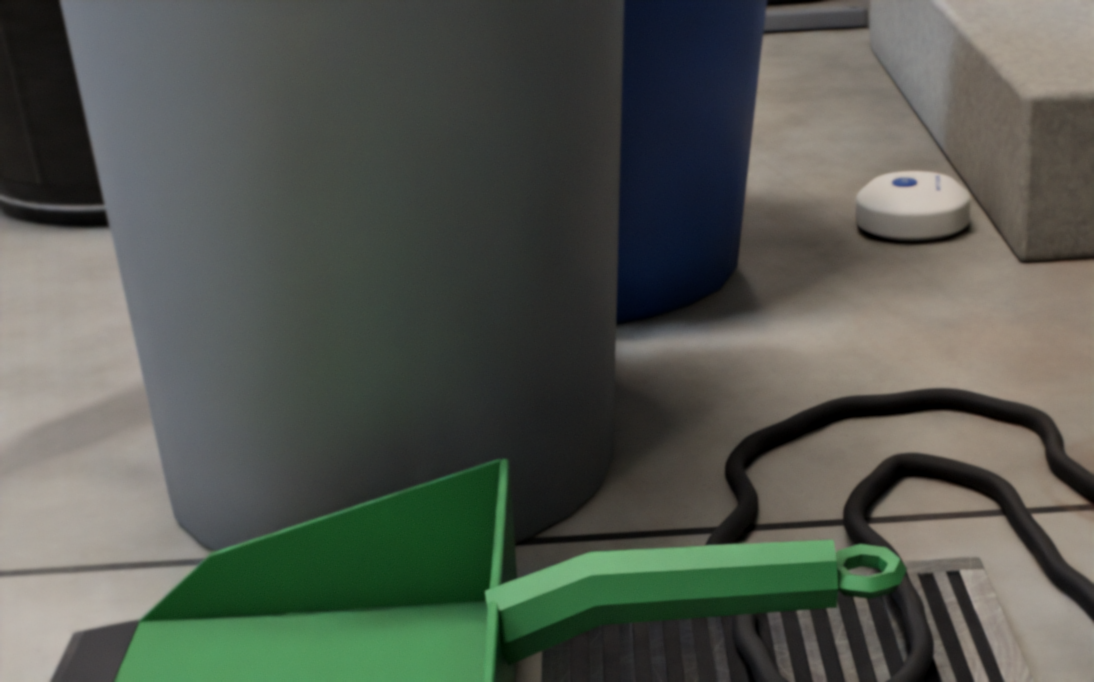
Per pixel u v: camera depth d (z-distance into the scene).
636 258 1.106
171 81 0.752
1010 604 0.791
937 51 1.433
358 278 0.776
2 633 0.803
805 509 0.882
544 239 0.811
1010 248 1.224
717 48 1.082
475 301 0.797
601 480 0.906
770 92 1.644
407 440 0.810
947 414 0.978
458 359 0.804
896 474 0.902
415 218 0.771
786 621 0.781
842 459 0.932
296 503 0.824
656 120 1.072
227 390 0.810
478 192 0.779
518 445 0.839
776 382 1.028
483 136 0.771
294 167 0.753
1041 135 1.161
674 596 0.664
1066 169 1.170
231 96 0.744
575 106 0.803
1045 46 1.265
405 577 0.797
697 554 0.669
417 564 0.795
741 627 0.752
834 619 0.776
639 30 1.044
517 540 0.859
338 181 0.757
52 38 1.275
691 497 0.899
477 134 0.768
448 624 0.786
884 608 0.787
